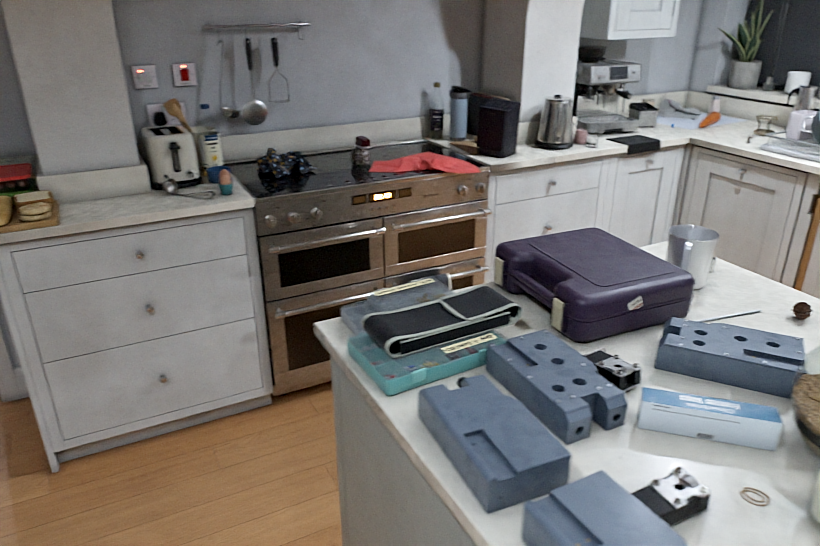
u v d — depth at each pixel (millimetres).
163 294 2279
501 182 2787
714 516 909
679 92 3882
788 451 1035
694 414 1050
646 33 3178
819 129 2752
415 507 1157
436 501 1064
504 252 1546
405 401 1162
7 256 2007
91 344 2226
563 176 2937
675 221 3385
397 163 2715
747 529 887
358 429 1372
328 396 2764
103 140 2237
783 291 1576
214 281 2349
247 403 2660
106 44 2137
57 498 2216
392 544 1315
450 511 1021
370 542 1454
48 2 2009
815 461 1013
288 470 2341
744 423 1031
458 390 1082
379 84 3003
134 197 2294
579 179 2988
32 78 2076
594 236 1616
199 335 2399
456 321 1282
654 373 1244
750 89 3619
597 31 3128
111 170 2265
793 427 1091
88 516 2140
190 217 2225
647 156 3138
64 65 2104
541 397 1092
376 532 1398
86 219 2078
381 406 1150
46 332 2143
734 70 3623
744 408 1048
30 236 1994
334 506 2179
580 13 2953
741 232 3074
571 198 3008
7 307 2060
